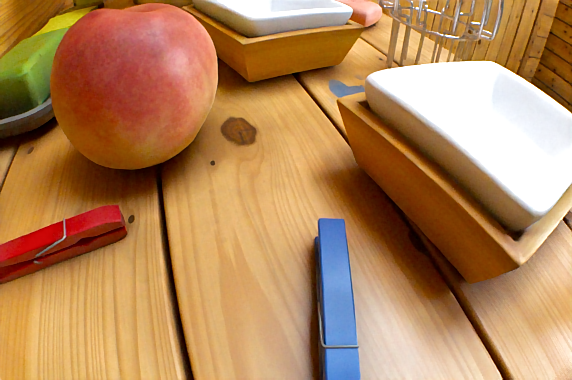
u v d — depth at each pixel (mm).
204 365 91
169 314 103
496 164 132
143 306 104
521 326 100
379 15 333
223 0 251
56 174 148
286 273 117
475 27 1044
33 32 355
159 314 102
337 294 98
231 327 101
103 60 99
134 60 103
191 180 149
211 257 120
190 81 120
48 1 402
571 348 89
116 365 87
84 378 82
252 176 152
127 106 107
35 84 172
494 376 87
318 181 152
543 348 92
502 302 108
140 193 141
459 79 149
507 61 1216
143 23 105
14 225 122
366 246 127
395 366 93
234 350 96
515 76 154
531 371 86
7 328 88
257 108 195
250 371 91
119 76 102
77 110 104
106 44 99
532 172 131
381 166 133
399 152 112
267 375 91
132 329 97
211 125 181
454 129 150
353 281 116
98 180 146
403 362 94
